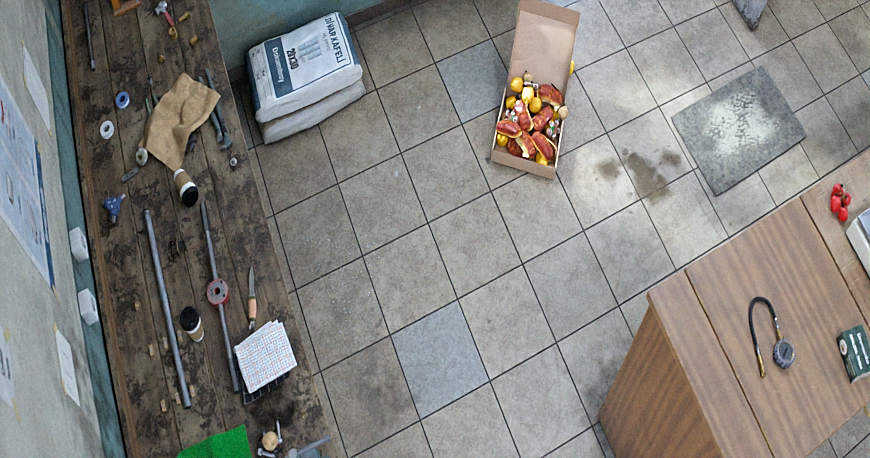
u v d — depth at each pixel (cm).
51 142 218.4
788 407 220.1
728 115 379.5
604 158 366.7
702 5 411.6
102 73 273.0
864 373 219.5
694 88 387.1
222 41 357.9
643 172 364.1
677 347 227.7
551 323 330.6
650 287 339.3
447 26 397.3
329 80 350.7
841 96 390.1
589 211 354.2
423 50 390.2
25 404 140.1
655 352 243.5
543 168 356.5
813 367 225.6
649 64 392.0
